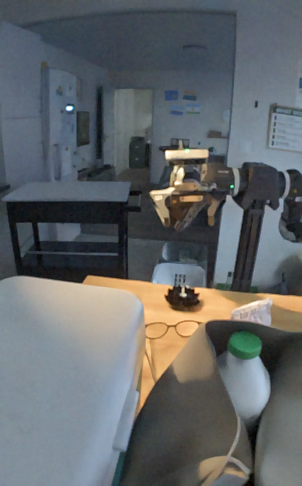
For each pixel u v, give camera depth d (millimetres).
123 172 7528
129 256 3086
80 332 310
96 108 5232
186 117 5739
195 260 2751
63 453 181
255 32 1596
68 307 351
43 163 2618
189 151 626
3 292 370
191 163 630
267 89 1738
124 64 4871
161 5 1612
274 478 247
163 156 6134
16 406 214
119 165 7335
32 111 2272
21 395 225
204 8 1584
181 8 1617
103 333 312
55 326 316
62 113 2652
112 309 353
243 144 1895
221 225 2164
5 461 166
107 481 210
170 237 3598
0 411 206
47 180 2689
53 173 2664
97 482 183
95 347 291
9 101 1937
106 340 302
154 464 299
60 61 3592
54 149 2615
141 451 311
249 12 1545
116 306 359
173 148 5712
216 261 2284
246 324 332
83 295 377
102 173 4657
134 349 320
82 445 189
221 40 3014
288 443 272
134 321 338
